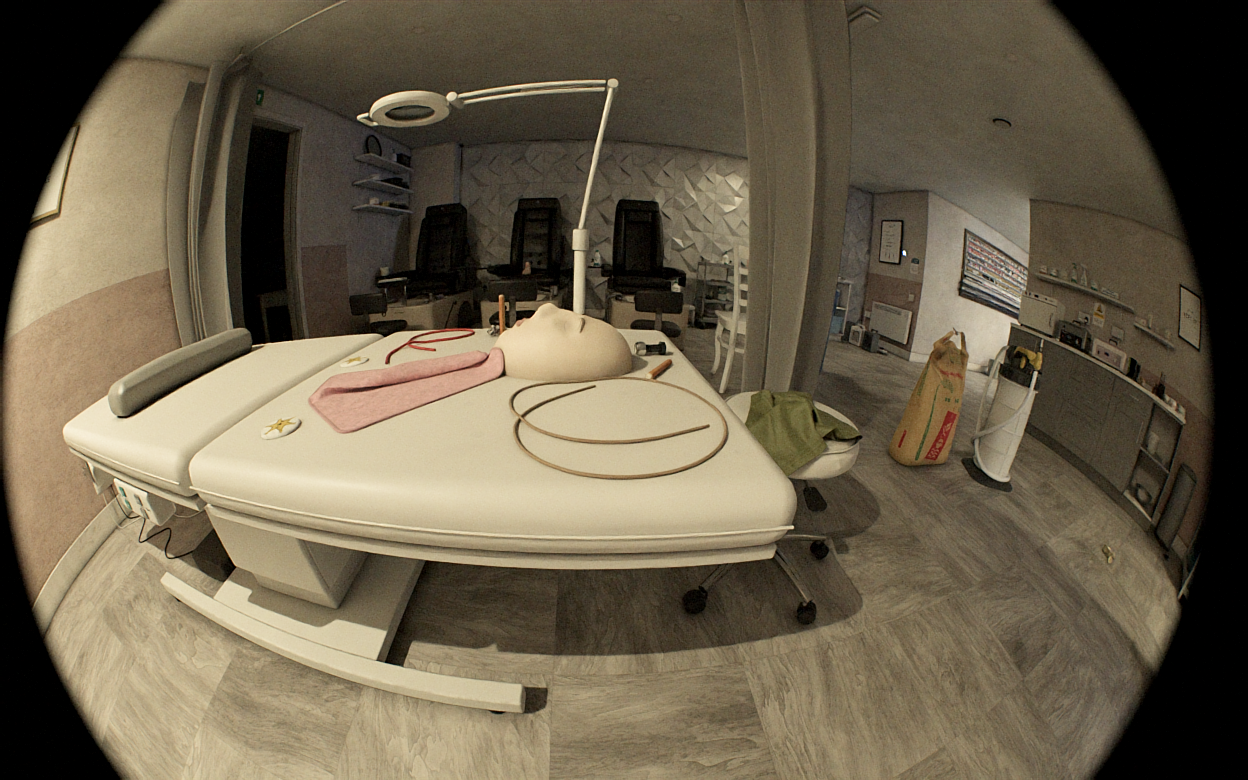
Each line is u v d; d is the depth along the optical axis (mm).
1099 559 541
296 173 1778
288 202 1851
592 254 4447
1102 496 912
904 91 1306
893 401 2395
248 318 4125
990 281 3397
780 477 310
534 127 3326
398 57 1435
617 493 290
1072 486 1117
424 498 276
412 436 351
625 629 810
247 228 3570
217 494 262
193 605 502
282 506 269
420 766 434
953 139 1568
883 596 827
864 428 1916
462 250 3810
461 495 280
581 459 327
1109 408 930
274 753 320
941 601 752
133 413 332
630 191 4134
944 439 1420
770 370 1194
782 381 1138
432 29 1220
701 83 2116
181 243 898
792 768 445
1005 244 3173
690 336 3949
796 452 666
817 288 995
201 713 282
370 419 374
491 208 4114
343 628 630
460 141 3550
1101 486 987
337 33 920
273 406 403
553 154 3894
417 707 557
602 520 284
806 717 549
